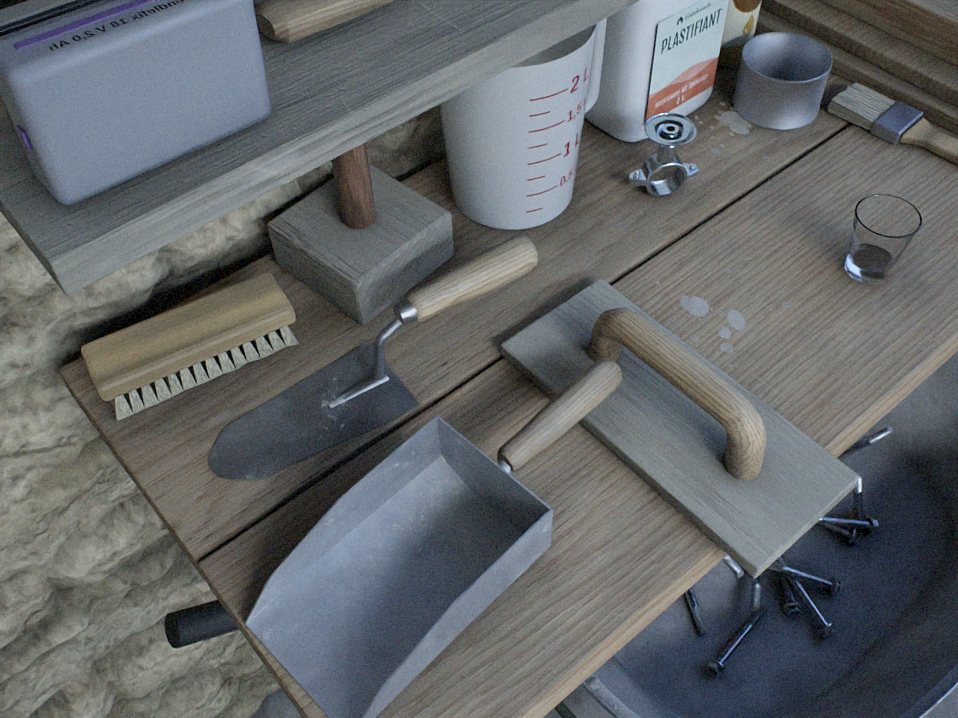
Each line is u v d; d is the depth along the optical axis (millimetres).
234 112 474
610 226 932
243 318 807
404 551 713
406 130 973
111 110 429
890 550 1357
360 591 694
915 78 1027
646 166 940
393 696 634
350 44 538
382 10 559
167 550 1155
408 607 685
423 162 1029
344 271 826
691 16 930
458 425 787
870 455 1458
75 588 1101
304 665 660
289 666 660
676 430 761
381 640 670
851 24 1079
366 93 508
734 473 729
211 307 816
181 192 461
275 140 485
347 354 837
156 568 1147
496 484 704
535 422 714
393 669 652
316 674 656
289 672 657
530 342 823
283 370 829
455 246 921
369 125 510
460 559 708
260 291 826
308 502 744
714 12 952
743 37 1065
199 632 1020
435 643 637
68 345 858
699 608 1312
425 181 982
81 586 1103
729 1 1025
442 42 536
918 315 849
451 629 644
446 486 744
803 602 1295
